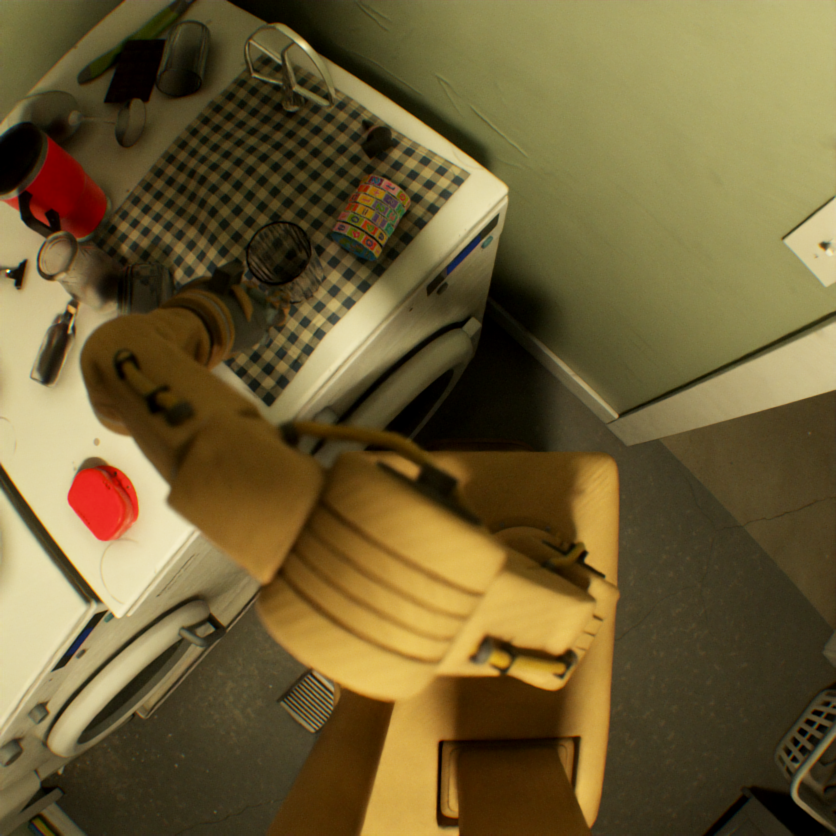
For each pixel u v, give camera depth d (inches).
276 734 62.43
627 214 30.11
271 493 8.67
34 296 27.80
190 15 29.23
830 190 16.99
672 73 18.88
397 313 27.71
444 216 26.92
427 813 21.77
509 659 10.45
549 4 20.31
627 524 62.84
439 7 25.59
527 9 21.53
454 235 26.80
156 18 28.96
